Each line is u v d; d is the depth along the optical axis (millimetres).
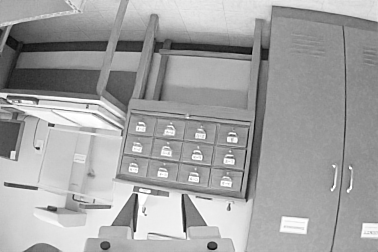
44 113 1991
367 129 1501
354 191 1447
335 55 1624
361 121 1517
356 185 1451
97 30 2477
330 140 1531
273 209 1513
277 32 1720
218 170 1784
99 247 168
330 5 1637
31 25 2462
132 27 2362
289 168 1543
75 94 1761
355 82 1568
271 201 1524
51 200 2429
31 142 2593
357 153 1486
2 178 2581
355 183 1455
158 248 171
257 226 1509
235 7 1893
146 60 2049
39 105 1885
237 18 2018
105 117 1927
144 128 1923
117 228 191
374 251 1347
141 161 1883
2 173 2592
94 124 2151
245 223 2112
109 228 190
